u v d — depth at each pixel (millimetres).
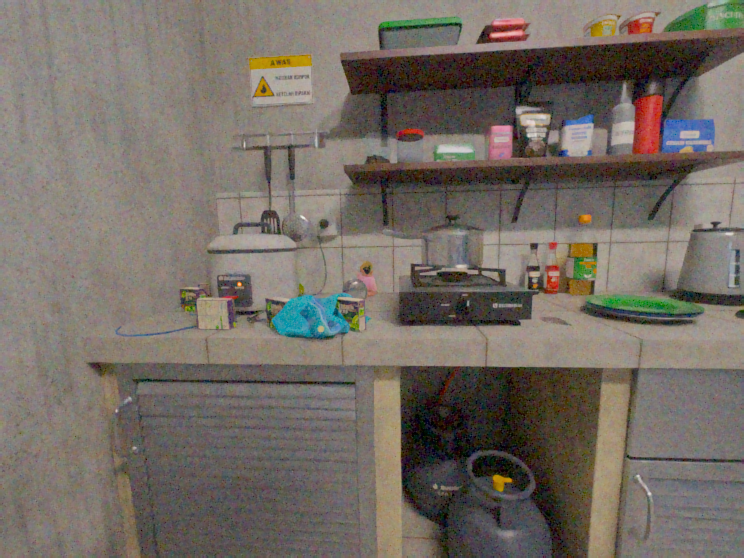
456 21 898
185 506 752
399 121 1129
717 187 1076
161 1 930
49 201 627
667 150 983
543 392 918
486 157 1013
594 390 677
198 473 732
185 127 1030
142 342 679
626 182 1094
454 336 644
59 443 641
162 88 931
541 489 937
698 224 1082
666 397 628
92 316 712
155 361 683
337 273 1210
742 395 617
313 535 734
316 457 705
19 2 580
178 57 1000
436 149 1027
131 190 819
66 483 654
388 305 963
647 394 630
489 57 908
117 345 684
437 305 703
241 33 1126
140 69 852
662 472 649
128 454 709
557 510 842
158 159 913
